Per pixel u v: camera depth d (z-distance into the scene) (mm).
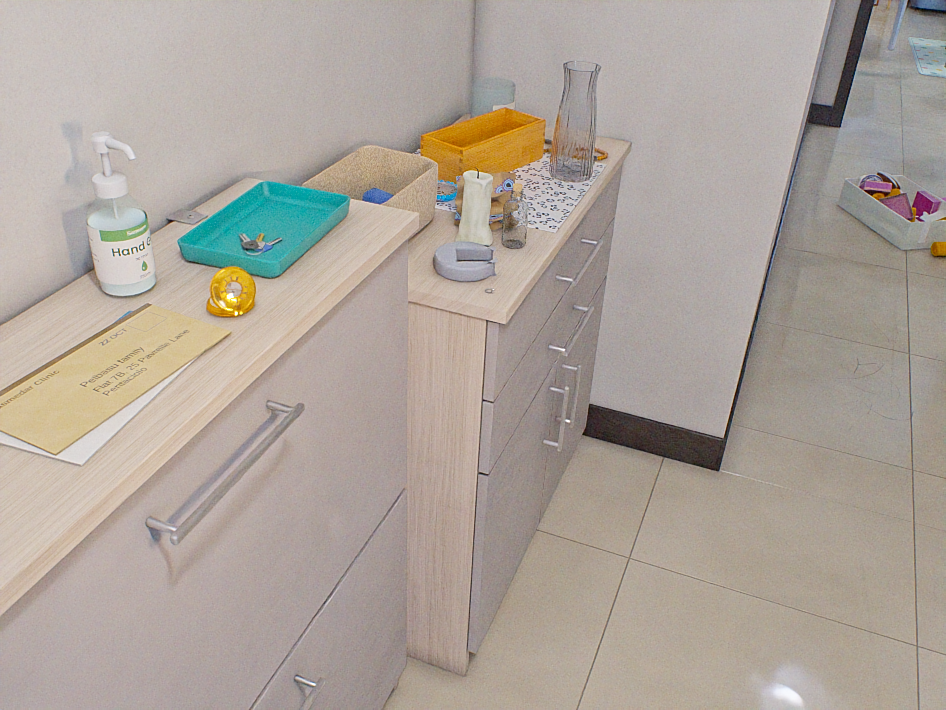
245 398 888
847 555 2029
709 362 2121
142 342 872
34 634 678
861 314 2962
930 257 3347
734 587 1935
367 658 1431
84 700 756
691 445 2245
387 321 1181
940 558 2033
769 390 2568
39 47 874
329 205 1150
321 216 1132
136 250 928
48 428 756
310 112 1379
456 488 1472
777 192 1864
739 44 1749
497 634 1803
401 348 1251
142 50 1008
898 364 2714
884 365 2706
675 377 2176
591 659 1762
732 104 1810
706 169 1896
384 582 1421
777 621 1861
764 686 1725
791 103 1768
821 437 2393
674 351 2142
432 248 1412
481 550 1526
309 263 1034
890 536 2087
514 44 1916
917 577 1981
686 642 1806
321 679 1168
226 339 892
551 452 1903
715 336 2082
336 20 1386
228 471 890
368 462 1236
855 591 1939
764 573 1973
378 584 1396
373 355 1164
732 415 2291
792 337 2819
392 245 1107
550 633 1811
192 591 879
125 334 883
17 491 698
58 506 686
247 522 951
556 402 1824
